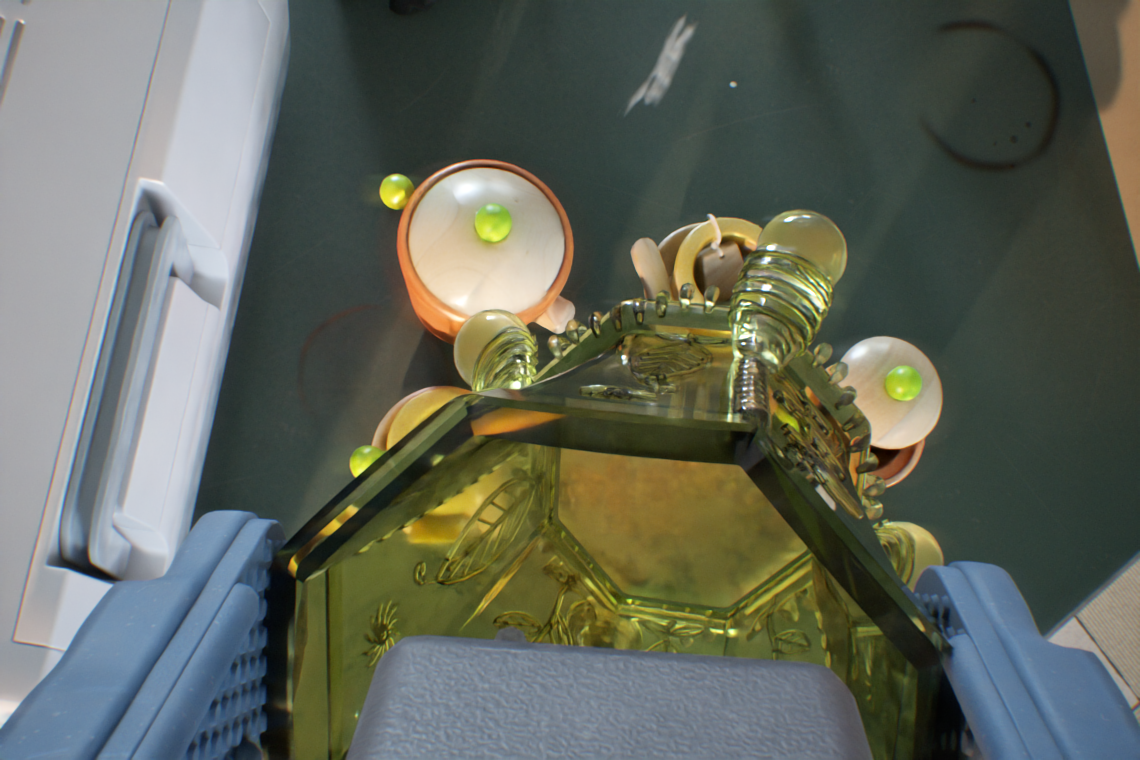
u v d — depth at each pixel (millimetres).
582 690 81
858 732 80
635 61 655
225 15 496
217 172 502
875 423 565
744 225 599
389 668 83
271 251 600
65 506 427
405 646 85
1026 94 686
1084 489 633
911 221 656
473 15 647
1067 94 691
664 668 84
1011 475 629
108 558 452
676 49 660
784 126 659
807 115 662
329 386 587
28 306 439
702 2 670
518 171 554
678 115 651
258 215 603
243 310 590
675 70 657
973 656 152
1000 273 656
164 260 459
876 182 659
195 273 528
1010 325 650
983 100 681
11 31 463
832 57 674
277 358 587
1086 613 1471
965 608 162
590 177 634
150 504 472
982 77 685
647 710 80
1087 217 673
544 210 543
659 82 654
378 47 635
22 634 412
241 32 511
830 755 76
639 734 77
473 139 630
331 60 629
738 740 77
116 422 436
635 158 641
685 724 78
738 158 650
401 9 636
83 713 130
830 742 77
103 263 447
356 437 583
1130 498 635
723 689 82
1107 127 683
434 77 635
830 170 656
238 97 514
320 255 603
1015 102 684
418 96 631
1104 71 681
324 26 633
